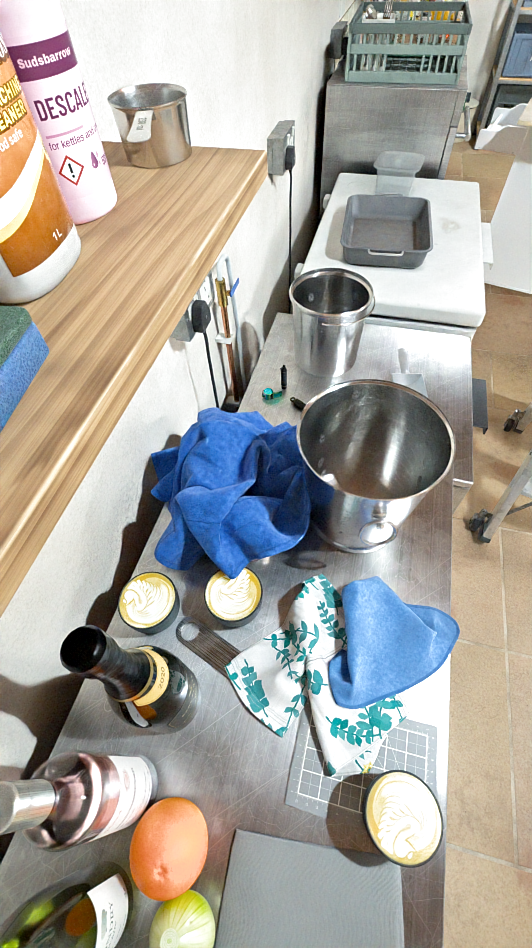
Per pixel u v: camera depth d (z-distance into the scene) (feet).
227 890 1.561
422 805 1.542
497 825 3.909
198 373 3.205
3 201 0.863
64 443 0.771
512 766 4.166
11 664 1.779
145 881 1.395
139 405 2.425
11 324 0.806
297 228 5.642
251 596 2.014
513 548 5.456
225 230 1.287
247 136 3.261
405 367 3.343
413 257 4.043
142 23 1.816
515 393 7.000
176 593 2.036
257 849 1.615
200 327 2.544
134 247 1.162
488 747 4.254
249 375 4.664
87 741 1.858
